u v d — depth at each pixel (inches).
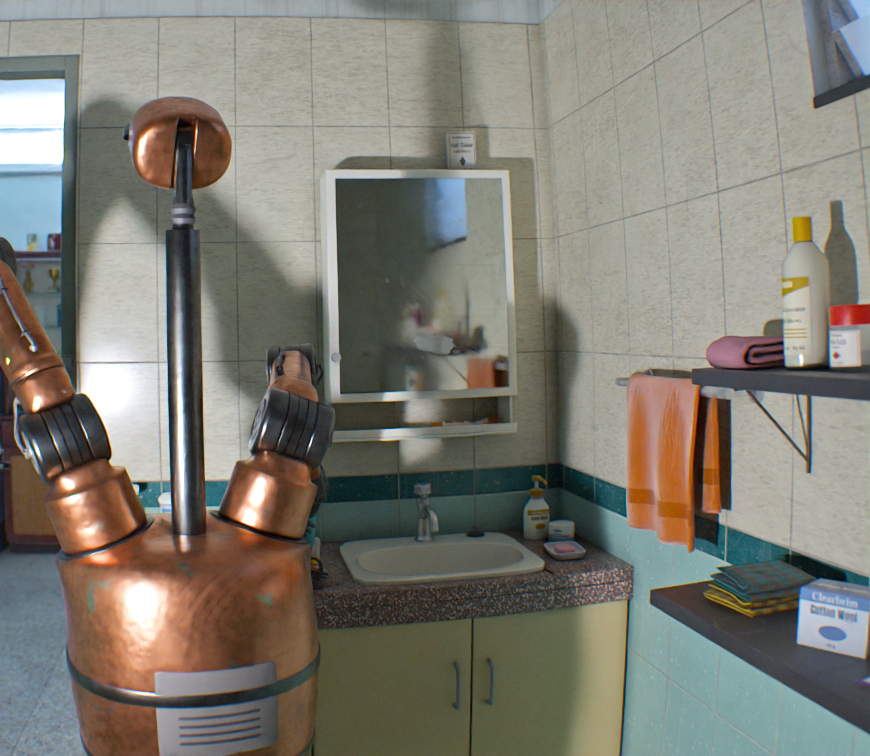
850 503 42.82
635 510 63.48
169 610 42.06
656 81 67.00
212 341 86.51
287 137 89.29
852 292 43.65
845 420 43.86
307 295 87.87
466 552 80.73
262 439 51.19
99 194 86.88
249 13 90.53
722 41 56.75
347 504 86.12
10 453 194.24
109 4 89.21
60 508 46.90
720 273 58.09
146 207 87.21
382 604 67.73
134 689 41.46
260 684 42.51
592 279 80.77
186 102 51.80
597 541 77.97
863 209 42.66
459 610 68.25
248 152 88.75
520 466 88.17
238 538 47.34
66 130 87.47
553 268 90.61
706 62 59.11
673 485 57.61
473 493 87.43
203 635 41.97
